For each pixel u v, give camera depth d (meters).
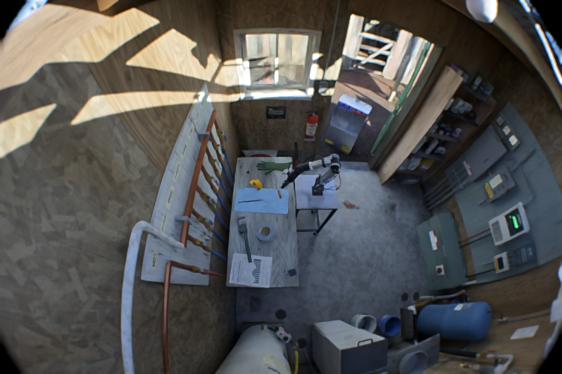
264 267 1.207
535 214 0.556
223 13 0.899
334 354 0.930
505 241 0.889
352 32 3.401
